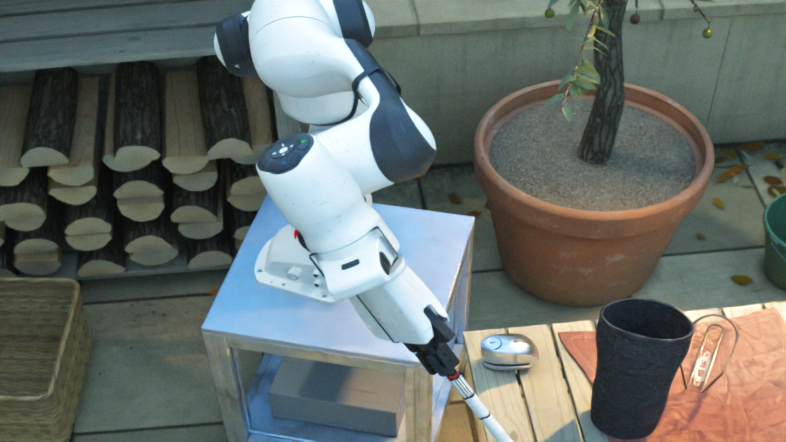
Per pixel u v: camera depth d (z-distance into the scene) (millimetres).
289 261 2242
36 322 2912
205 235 2846
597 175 2725
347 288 1372
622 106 2623
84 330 2763
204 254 2888
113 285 3000
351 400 2447
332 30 1648
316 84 1597
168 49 2420
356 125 1450
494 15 2909
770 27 3060
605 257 2731
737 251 3074
